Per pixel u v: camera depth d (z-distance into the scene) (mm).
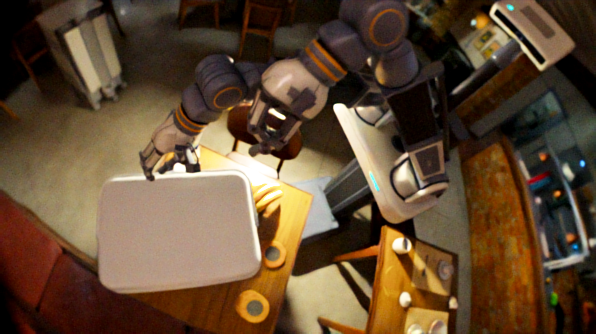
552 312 1215
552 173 3492
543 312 1198
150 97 1600
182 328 741
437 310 982
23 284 411
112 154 1270
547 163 3689
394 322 862
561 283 2063
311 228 1440
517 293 1589
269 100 243
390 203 717
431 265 1101
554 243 2156
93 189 1109
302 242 1410
